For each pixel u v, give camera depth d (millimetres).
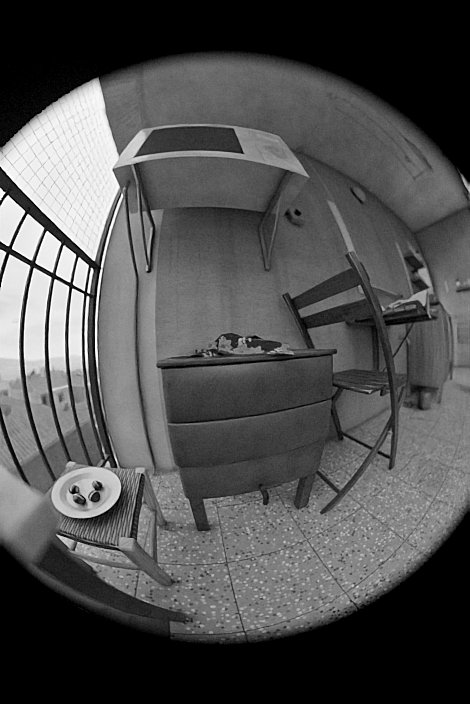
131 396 664
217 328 722
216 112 462
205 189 503
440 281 1064
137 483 292
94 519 143
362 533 158
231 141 348
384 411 886
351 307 425
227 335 443
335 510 309
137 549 116
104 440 606
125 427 654
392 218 1122
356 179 967
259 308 750
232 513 411
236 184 479
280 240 780
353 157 644
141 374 674
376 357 848
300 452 361
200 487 325
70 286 451
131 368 668
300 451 361
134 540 129
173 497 490
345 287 411
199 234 721
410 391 985
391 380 331
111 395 650
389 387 345
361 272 314
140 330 677
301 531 273
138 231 678
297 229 801
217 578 141
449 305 964
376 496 271
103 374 647
